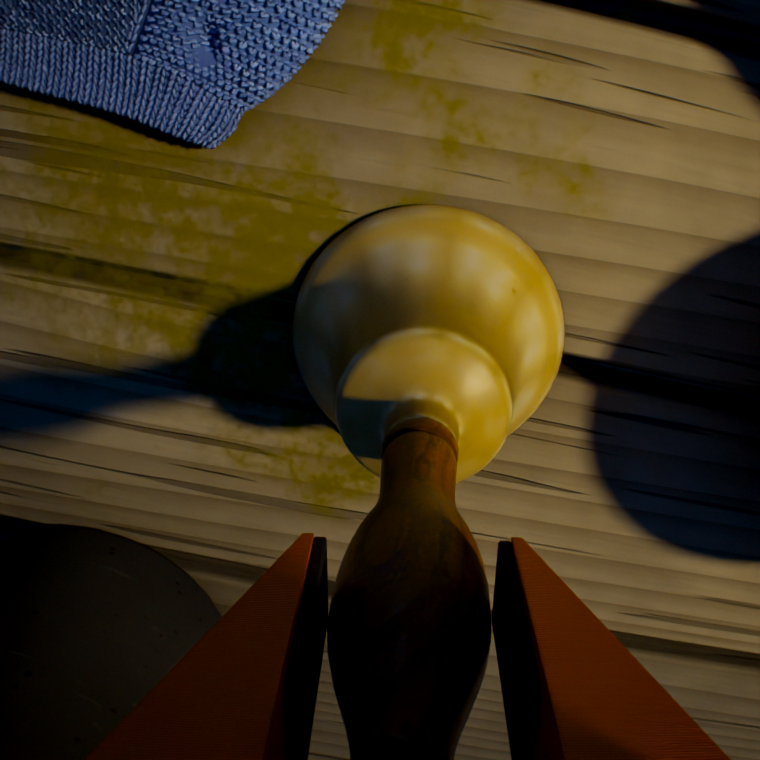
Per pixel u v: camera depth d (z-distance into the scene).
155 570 0.269
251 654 0.092
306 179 0.223
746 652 0.305
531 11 0.202
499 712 0.309
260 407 0.255
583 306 0.236
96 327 0.245
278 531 0.276
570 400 0.250
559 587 0.107
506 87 0.210
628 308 0.236
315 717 0.315
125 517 0.276
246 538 0.277
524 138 0.216
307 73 0.211
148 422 0.259
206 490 0.269
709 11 0.201
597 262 0.230
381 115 0.215
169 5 0.184
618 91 0.210
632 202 0.222
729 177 0.218
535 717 0.093
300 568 0.110
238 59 0.196
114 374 0.252
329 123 0.216
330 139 0.218
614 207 0.223
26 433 0.263
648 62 0.206
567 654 0.093
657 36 0.204
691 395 0.255
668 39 0.204
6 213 0.230
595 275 0.232
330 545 0.277
